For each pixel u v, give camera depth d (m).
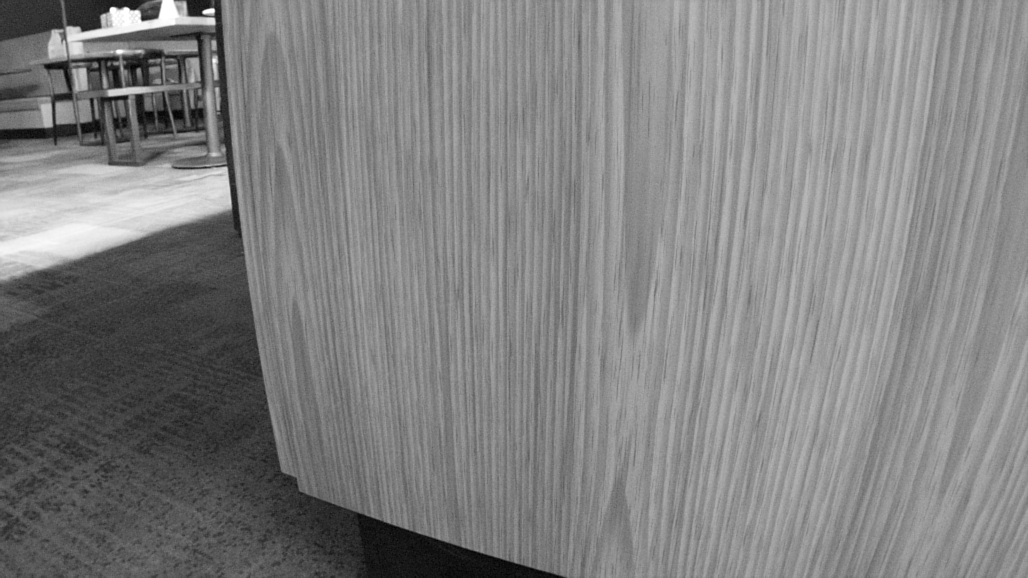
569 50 0.316
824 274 0.301
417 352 0.416
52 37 4.275
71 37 2.681
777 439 0.338
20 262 1.505
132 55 4.232
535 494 0.417
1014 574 0.305
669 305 0.339
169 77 7.978
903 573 0.332
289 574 0.549
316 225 0.416
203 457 0.721
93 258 1.534
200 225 1.866
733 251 0.316
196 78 7.549
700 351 0.340
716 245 0.319
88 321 1.120
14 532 0.566
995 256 0.265
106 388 0.872
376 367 0.435
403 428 0.444
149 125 6.612
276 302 0.455
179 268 1.446
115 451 0.719
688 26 0.289
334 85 0.377
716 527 0.371
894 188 0.275
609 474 0.389
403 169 0.376
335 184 0.400
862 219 0.286
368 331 0.427
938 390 0.294
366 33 0.357
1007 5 0.232
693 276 0.329
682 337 0.342
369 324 0.425
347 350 0.441
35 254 1.578
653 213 0.327
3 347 0.996
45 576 0.515
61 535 0.569
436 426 0.431
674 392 0.354
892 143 0.269
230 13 0.394
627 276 0.343
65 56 4.136
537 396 0.390
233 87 0.413
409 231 0.389
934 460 0.305
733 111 0.294
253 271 0.459
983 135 0.252
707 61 0.292
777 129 0.289
